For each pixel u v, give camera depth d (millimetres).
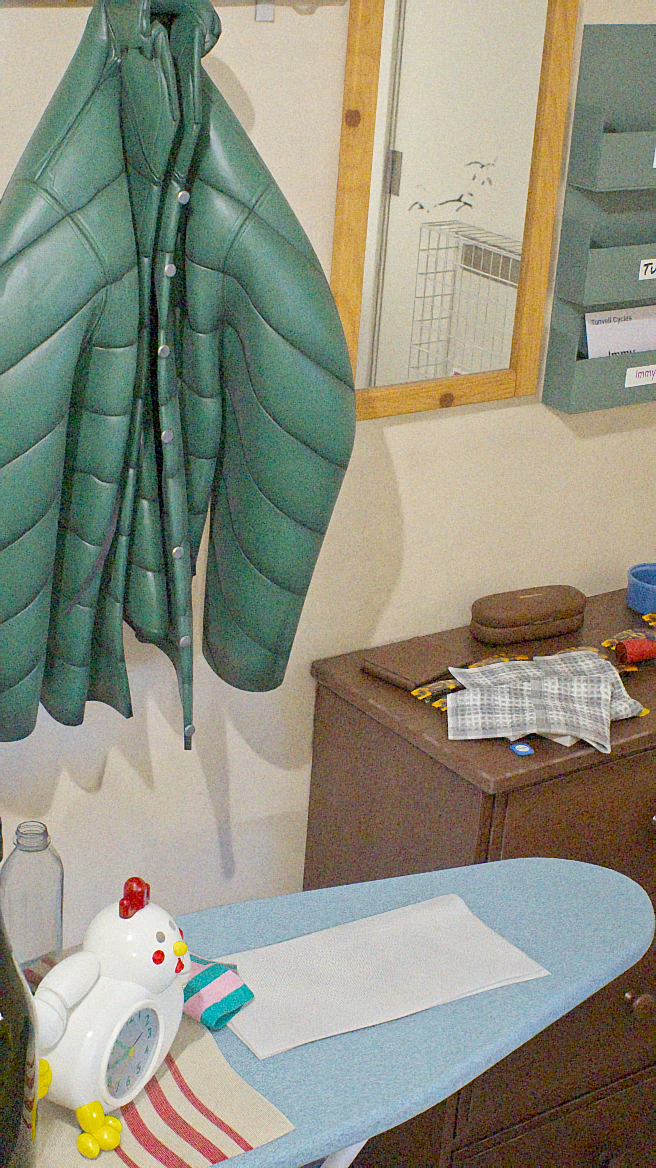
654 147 2339
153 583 2002
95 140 1784
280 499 2000
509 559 2523
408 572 2424
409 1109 1577
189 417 2006
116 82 1804
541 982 1744
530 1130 2416
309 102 2088
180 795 2330
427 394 2308
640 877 2360
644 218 2444
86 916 2310
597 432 2537
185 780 2327
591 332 2446
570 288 2375
